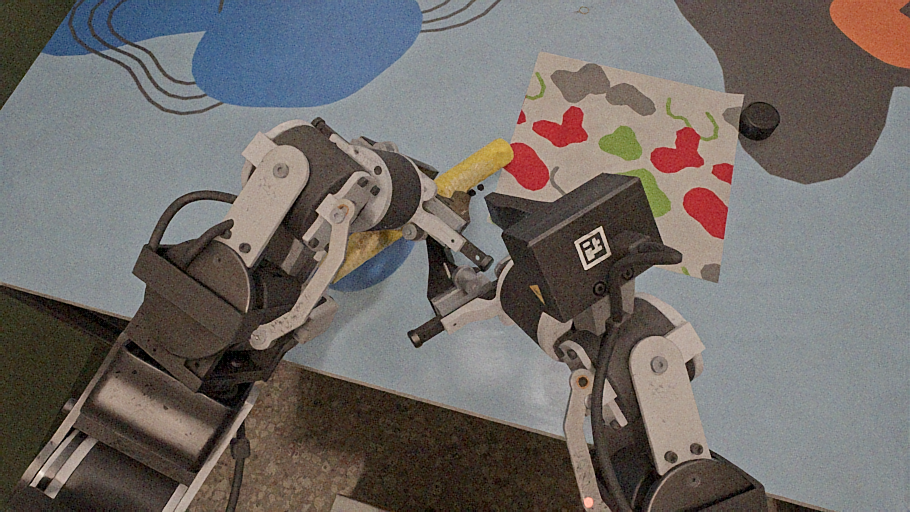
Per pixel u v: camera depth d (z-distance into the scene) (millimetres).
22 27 938
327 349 579
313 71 716
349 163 333
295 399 1357
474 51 726
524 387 563
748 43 727
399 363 573
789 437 542
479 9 753
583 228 281
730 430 545
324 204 323
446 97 699
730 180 649
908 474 529
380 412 1344
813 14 745
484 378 566
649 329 312
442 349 578
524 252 282
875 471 530
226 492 1280
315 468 1298
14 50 935
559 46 728
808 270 608
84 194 651
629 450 347
